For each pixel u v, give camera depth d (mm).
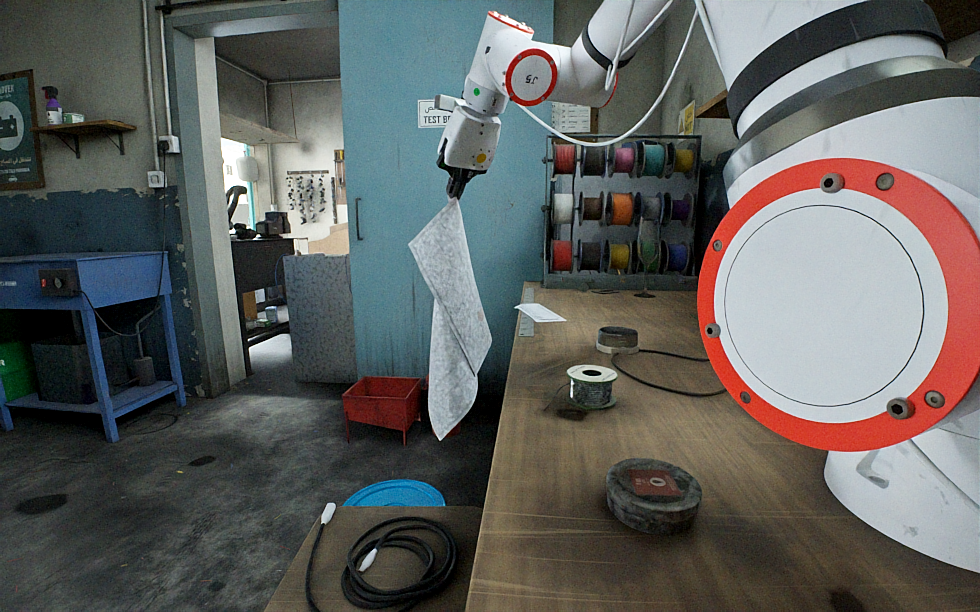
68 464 1716
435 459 1853
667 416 414
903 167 140
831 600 197
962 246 117
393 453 1899
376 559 613
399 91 1993
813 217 160
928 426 128
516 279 2130
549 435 377
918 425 130
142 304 2388
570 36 1928
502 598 207
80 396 1972
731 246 197
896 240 134
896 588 201
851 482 266
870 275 142
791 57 173
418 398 2137
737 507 274
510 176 2032
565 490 296
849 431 152
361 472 1745
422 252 856
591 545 243
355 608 528
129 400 2054
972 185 134
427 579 562
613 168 1261
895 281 135
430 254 846
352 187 2104
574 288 1293
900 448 242
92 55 2118
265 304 5189
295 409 2347
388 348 2260
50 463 1715
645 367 562
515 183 2037
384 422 1947
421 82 1977
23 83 2171
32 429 2009
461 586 567
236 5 2013
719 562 227
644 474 281
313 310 2671
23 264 1754
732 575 218
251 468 1753
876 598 197
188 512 1457
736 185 201
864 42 158
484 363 2233
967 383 117
